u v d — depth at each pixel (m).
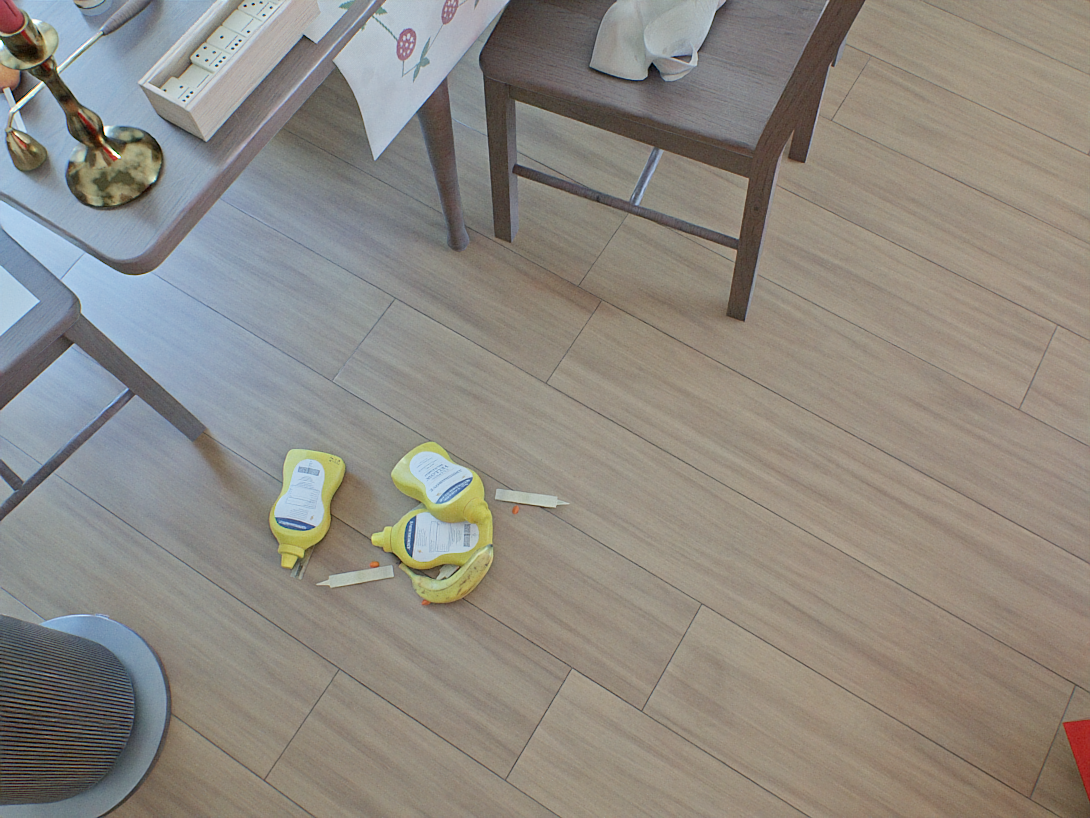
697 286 1.684
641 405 1.599
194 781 1.382
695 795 1.369
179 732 1.408
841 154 1.788
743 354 1.633
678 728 1.405
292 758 1.394
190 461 1.570
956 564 1.492
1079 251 1.704
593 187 1.765
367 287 1.690
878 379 1.613
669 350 1.637
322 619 1.470
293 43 0.925
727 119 1.263
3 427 1.596
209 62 0.884
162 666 1.439
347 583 1.486
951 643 1.447
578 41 1.316
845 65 1.869
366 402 1.608
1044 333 1.643
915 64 1.868
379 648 1.453
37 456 1.576
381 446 1.576
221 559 1.507
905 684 1.425
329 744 1.401
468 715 1.415
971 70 1.862
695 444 1.572
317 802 1.371
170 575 1.498
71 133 0.810
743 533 1.515
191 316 1.672
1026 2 1.927
